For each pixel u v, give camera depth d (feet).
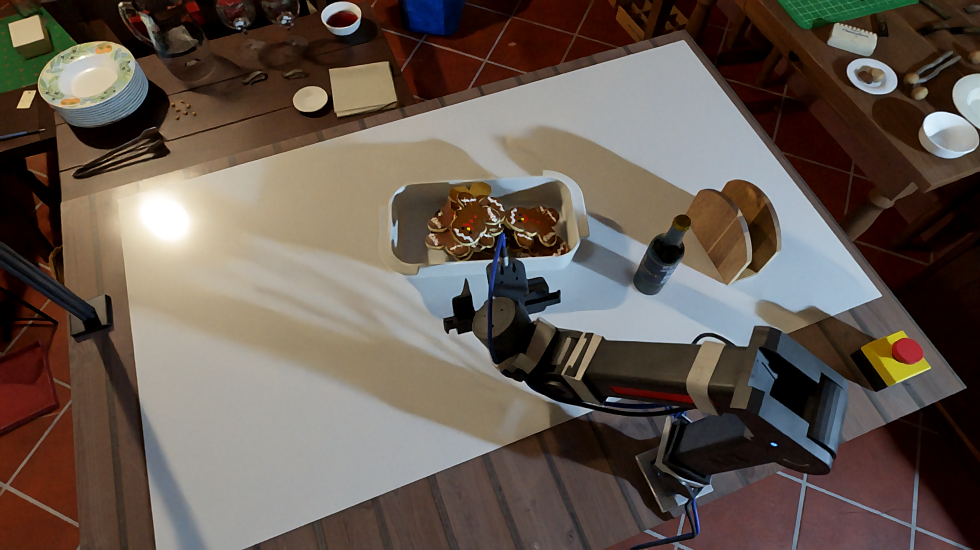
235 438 2.956
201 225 3.546
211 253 3.455
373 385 3.089
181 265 3.416
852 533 5.524
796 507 5.628
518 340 2.298
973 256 4.998
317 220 3.569
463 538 2.755
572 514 2.807
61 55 4.410
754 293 3.360
